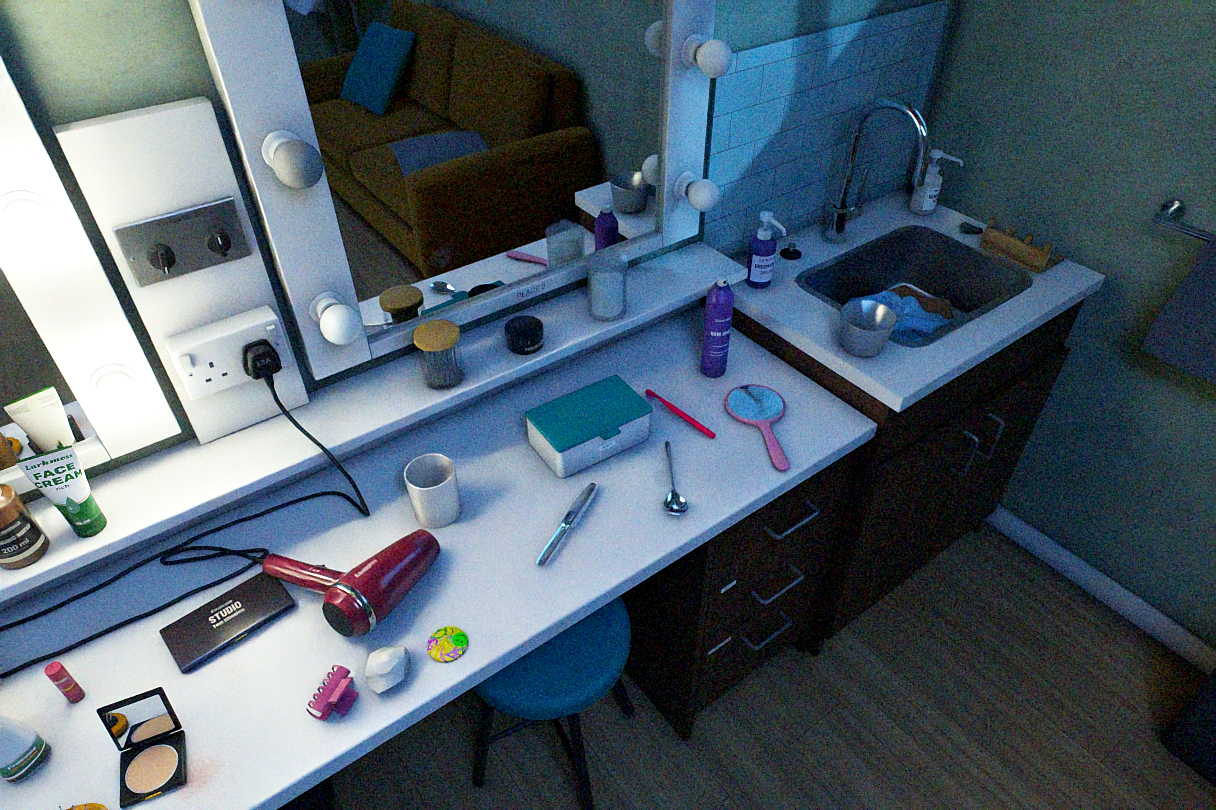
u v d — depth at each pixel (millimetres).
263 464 1170
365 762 1769
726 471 1374
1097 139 1670
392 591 1111
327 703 1016
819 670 1941
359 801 1705
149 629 1133
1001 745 1797
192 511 1109
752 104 1555
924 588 2127
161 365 1127
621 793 1717
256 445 1201
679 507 1305
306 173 972
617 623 1499
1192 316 1573
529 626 1136
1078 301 1693
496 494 1333
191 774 975
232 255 1067
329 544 1251
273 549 1244
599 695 1418
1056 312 1646
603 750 1789
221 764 984
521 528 1276
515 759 1774
